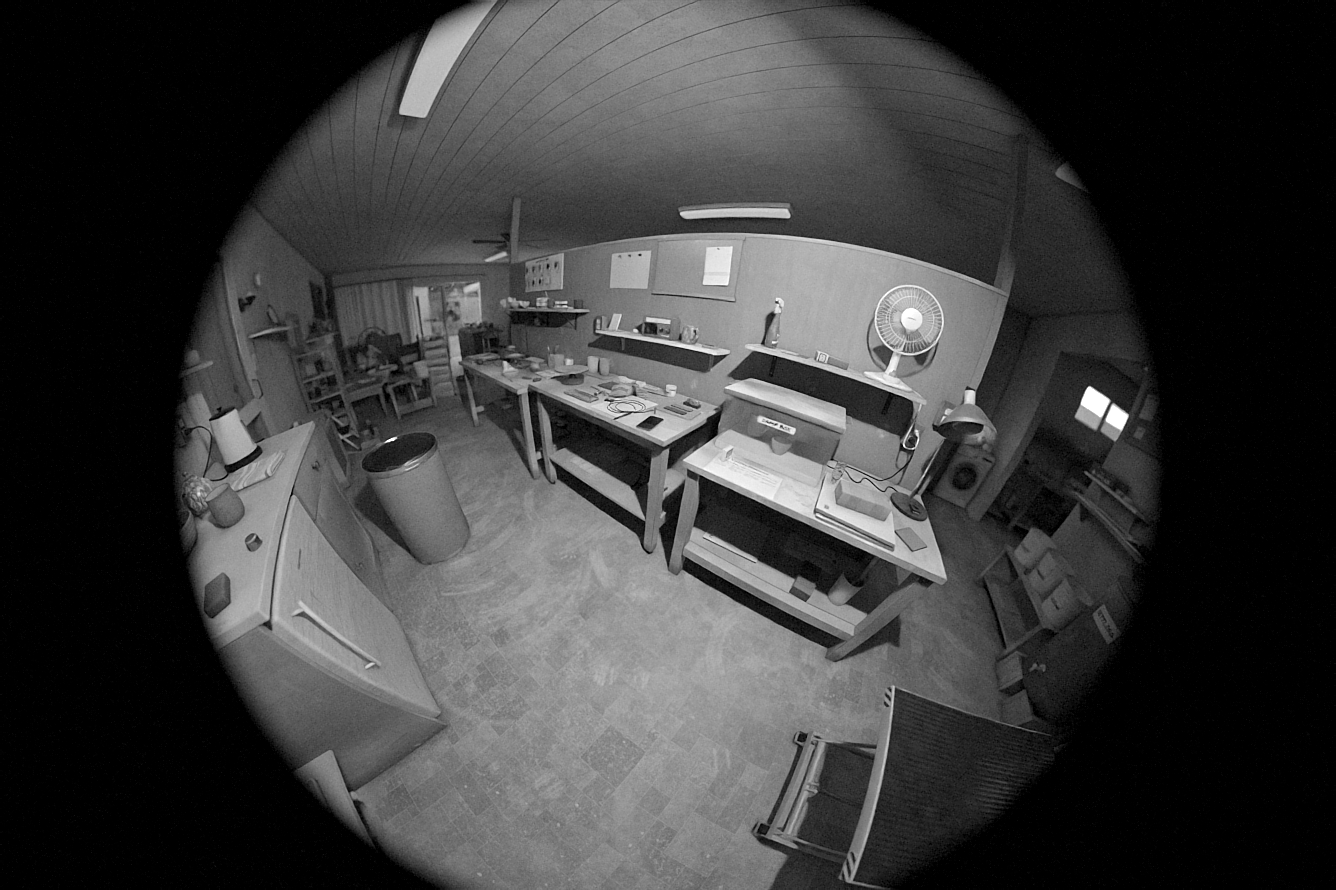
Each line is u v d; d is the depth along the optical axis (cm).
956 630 99.1
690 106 74.9
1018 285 107.8
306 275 150.2
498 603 107.6
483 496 170.7
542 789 46.6
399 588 96.0
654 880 24.4
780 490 92.9
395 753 34.9
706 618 118.4
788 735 69.6
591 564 139.0
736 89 58.9
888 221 137.2
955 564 147.6
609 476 168.9
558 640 99.1
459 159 99.0
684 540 124.0
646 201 211.9
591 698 80.0
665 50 40.3
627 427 114.5
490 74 39.3
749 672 94.9
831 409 100.2
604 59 44.0
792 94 54.3
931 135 43.1
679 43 36.4
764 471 103.4
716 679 92.0
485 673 78.0
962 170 50.9
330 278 252.1
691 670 95.2
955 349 72.3
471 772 44.0
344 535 68.7
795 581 106.2
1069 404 128.1
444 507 114.7
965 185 58.6
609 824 40.4
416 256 326.6
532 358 231.0
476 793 38.3
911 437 91.9
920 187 81.5
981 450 199.0
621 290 157.8
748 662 99.0
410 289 406.7
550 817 38.8
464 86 40.8
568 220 271.1
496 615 102.0
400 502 92.7
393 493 89.3
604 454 190.4
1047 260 58.9
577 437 221.2
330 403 177.2
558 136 98.8
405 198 125.1
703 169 140.5
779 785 52.7
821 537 139.4
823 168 104.9
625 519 173.7
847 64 29.5
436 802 29.8
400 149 64.8
